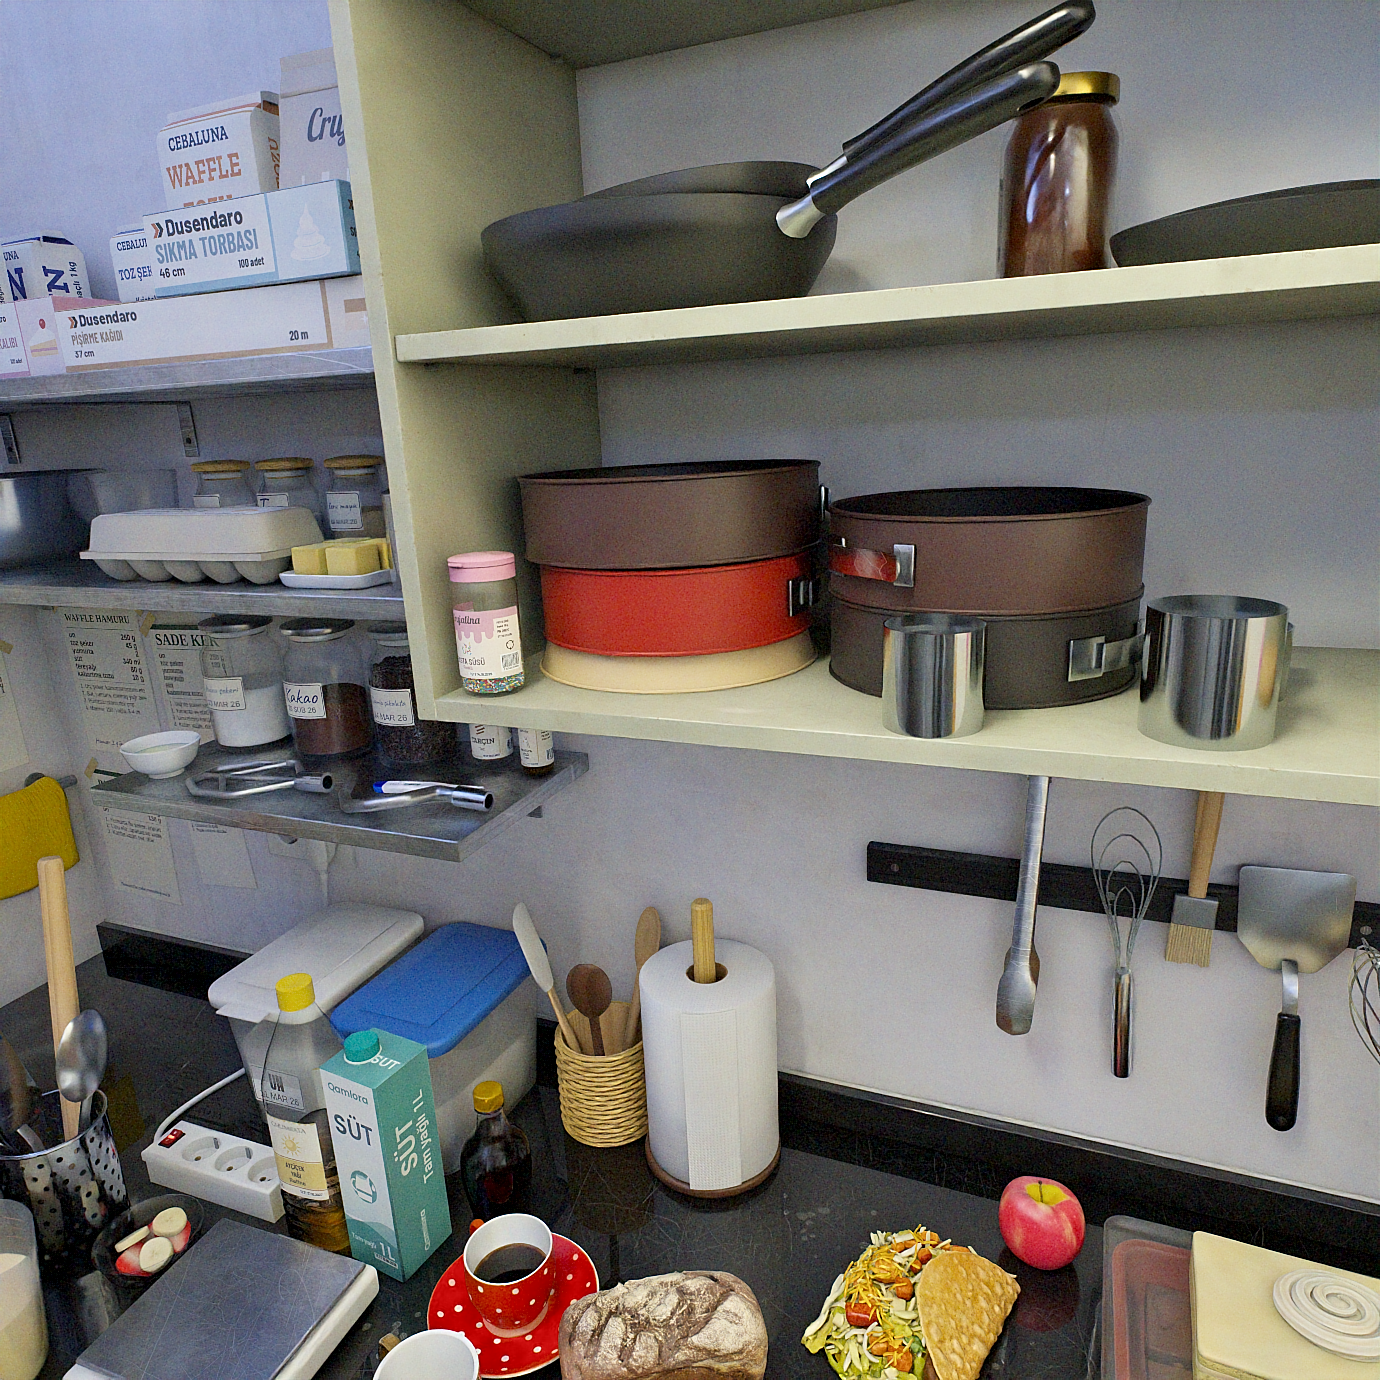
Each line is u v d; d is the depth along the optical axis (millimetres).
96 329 941
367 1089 897
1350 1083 919
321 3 1025
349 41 669
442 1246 996
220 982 1141
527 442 899
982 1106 1076
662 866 1155
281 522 975
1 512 1147
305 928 1255
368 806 974
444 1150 1081
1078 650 687
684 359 902
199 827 1457
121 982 1509
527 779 1074
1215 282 520
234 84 1092
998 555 671
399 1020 1051
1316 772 562
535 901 1245
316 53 962
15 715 1452
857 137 681
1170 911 925
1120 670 723
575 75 933
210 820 1051
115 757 1490
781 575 790
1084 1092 1025
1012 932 1008
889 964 1073
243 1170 1055
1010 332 747
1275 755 589
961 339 806
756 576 772
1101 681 710
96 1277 980
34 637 1472
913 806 1012
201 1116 1203
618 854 1175
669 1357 771
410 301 739
